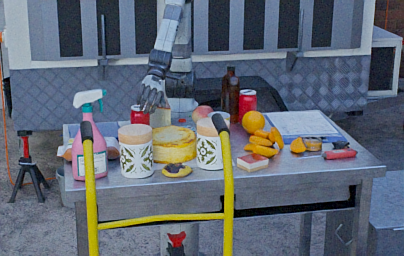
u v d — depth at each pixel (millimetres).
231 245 1807
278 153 2272
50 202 3978
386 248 2426
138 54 3720
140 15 3653
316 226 3718
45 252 3431
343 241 2695
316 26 3876
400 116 5545
